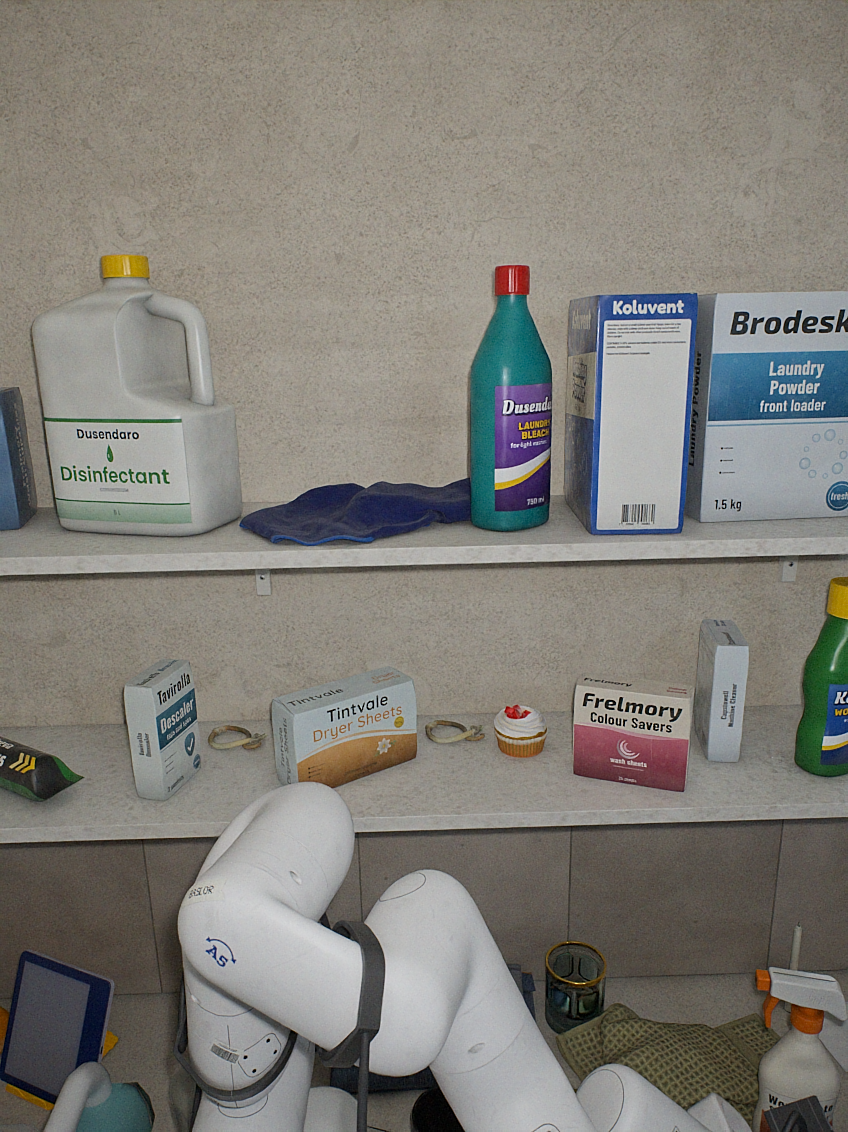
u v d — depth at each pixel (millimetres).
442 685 1155
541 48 944
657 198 990
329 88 950
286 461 1065
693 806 932
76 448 896
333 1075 1078
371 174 976
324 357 1031
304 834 622
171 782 970
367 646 1136
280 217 986
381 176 976
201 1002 665
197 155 966
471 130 965
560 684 1159
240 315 1015
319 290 1009
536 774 1004
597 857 1225
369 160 971
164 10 925
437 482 1077
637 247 1005
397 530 880
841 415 898
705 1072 1081
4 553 849
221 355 1027
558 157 975
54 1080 1093
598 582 1119
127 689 932
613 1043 1130
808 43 949
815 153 981
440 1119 995
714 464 900
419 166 974
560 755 1047
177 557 837
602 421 839
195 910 559
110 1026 1216
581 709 973
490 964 613
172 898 1227
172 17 927
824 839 1226
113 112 951
